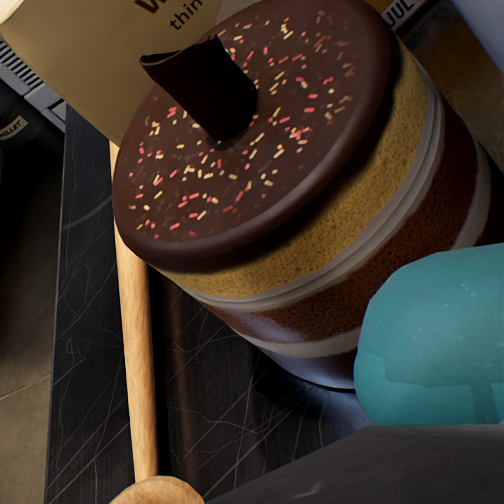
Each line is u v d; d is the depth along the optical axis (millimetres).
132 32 302
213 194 232
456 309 83
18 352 1919
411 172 222
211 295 245
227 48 262
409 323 85
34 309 1960
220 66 231
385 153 215
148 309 335
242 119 236
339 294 231
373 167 214
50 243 2049
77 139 444
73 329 370
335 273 226
